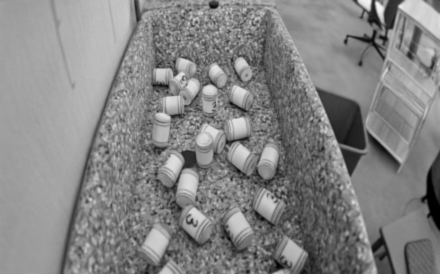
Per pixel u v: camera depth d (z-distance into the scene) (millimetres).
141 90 758
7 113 227
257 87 923
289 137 703
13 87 238
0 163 209
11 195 227
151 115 835
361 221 366
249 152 670
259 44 961
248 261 537
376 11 1850
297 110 628
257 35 938
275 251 510
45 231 299
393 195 1283
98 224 406
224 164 710
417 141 1561
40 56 301
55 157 351
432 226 1086
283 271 476
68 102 400
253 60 1003
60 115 371
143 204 629
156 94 903
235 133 733
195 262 537
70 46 398
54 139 350
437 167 872
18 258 221
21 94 258
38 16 284
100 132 500
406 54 2512
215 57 989
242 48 970
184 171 635
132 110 660
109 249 444
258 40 950
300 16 2839
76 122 432
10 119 233
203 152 660
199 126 801
